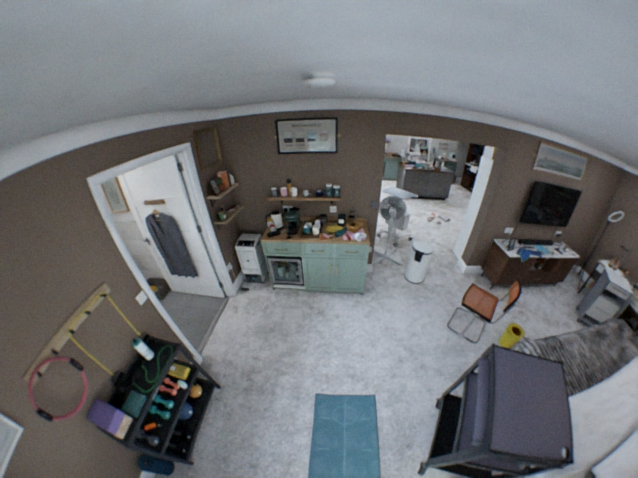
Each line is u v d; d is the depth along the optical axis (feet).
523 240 8.386
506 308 5.518
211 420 4.944
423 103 6.098
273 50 1.459
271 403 5.581
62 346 2.164
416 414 5.117
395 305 8.862
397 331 7.746
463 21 0.733
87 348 2.694
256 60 1.697
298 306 8.973
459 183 24.595
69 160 2.352
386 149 24.248
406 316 8.327
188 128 5.697
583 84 0.841
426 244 9.321
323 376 6.372
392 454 4.242
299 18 0.907
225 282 8.906
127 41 0.671
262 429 4.896
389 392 5.800
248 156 7.942
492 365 3.159
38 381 1.495
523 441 1.890
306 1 0.719
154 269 9.370
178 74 1.627
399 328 7.856
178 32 0.797
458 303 8.685
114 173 3.406
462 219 15.816
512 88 1.859
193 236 7.424
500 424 2.245
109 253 3.467
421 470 3.685
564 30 0.412
